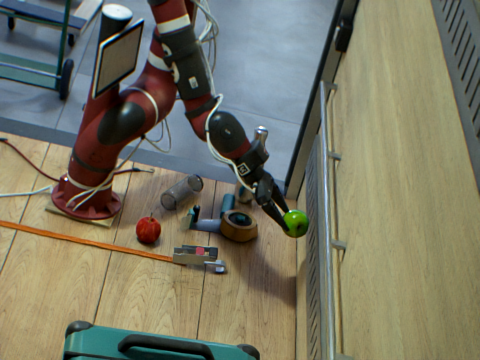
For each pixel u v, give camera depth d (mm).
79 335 2017
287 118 6022
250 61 6490
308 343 2757
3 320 2830
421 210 1951
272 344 3015
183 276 3166
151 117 3121
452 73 1877
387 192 2266
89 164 3165
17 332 2807
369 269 2285
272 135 5826
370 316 2182
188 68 2945
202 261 3188
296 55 6715
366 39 2932
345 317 2431
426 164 1985
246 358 2075
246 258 3314
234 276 3226
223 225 3363
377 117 2547
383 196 2297
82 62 5971
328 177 2833
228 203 3465
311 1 7481
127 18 2943
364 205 2482
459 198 1726
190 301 3081
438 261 1771
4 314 2850
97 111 3099
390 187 2248
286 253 3387
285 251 3394
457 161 1782
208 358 2027
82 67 5925
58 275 3032
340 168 2915
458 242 1681
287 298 3202
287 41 6851
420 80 2178
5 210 3215
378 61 2685
